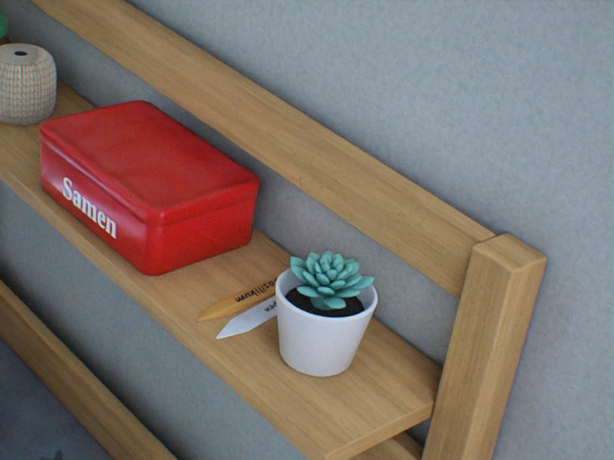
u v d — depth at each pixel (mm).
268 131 1037
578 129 818
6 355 1557
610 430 865
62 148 1085
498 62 858
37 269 1559
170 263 1042
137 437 1355
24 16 1406
